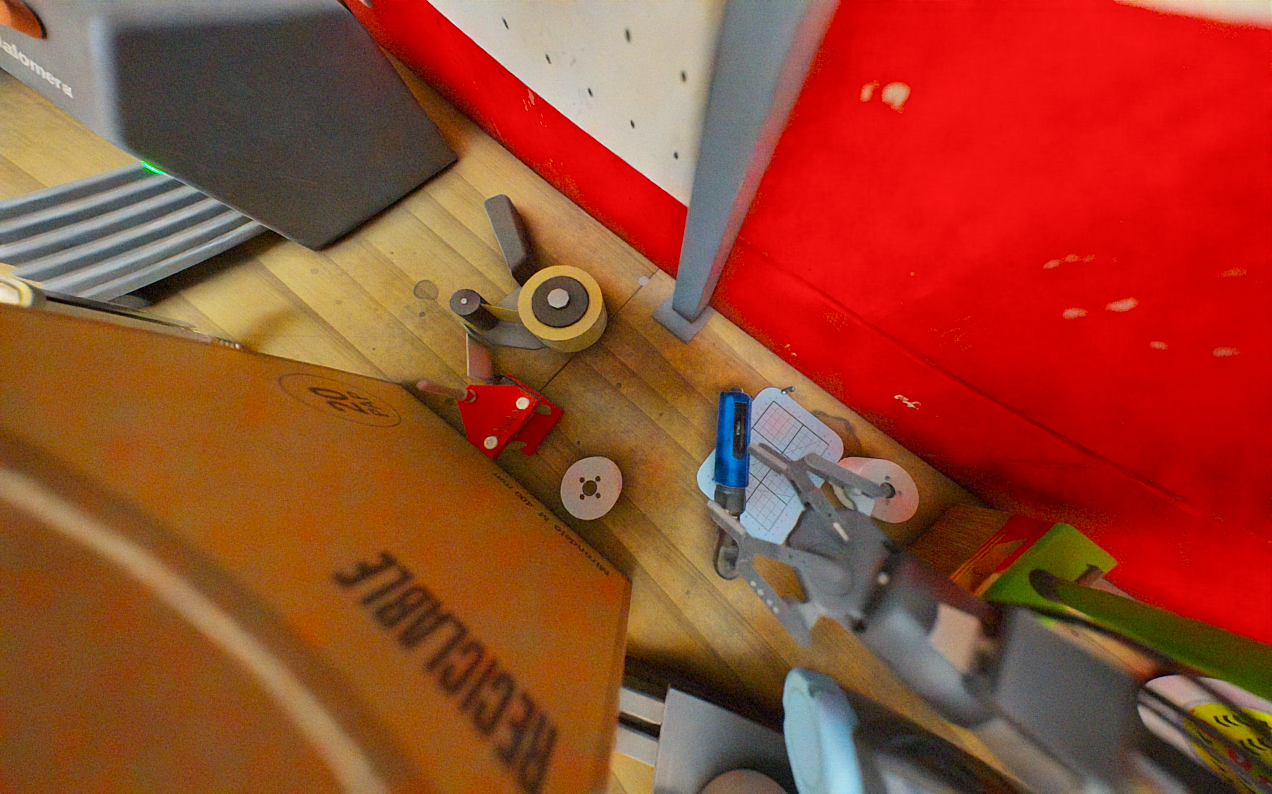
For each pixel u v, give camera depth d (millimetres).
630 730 281
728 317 432
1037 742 137
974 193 172
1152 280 166
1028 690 136
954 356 251
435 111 512
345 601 141
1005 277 192
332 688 119
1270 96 127
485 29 301
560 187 475
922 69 153
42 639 96
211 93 324
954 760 187
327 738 111
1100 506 289
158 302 415
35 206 401
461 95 475
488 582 197
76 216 399
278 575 137
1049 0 130
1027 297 194
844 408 402
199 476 156
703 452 382
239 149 347
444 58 432
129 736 89
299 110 356
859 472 336
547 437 382
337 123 377
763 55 147
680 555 351
